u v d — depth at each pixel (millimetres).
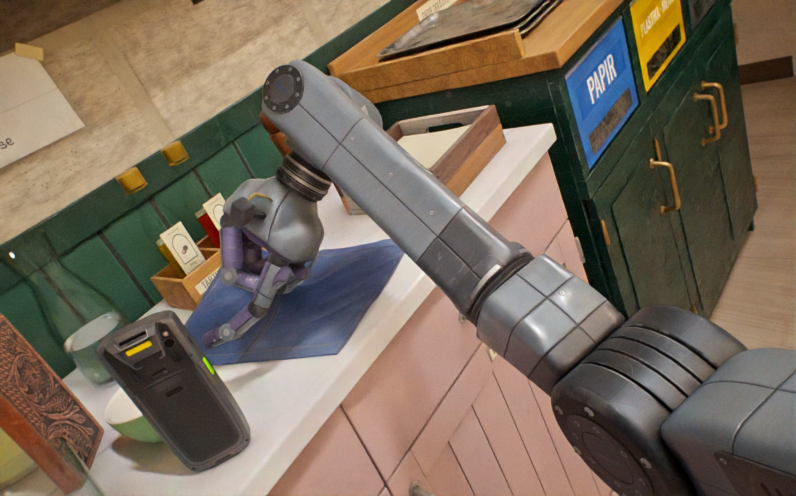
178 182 1126
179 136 1126
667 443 375
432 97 1262
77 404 788
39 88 966
